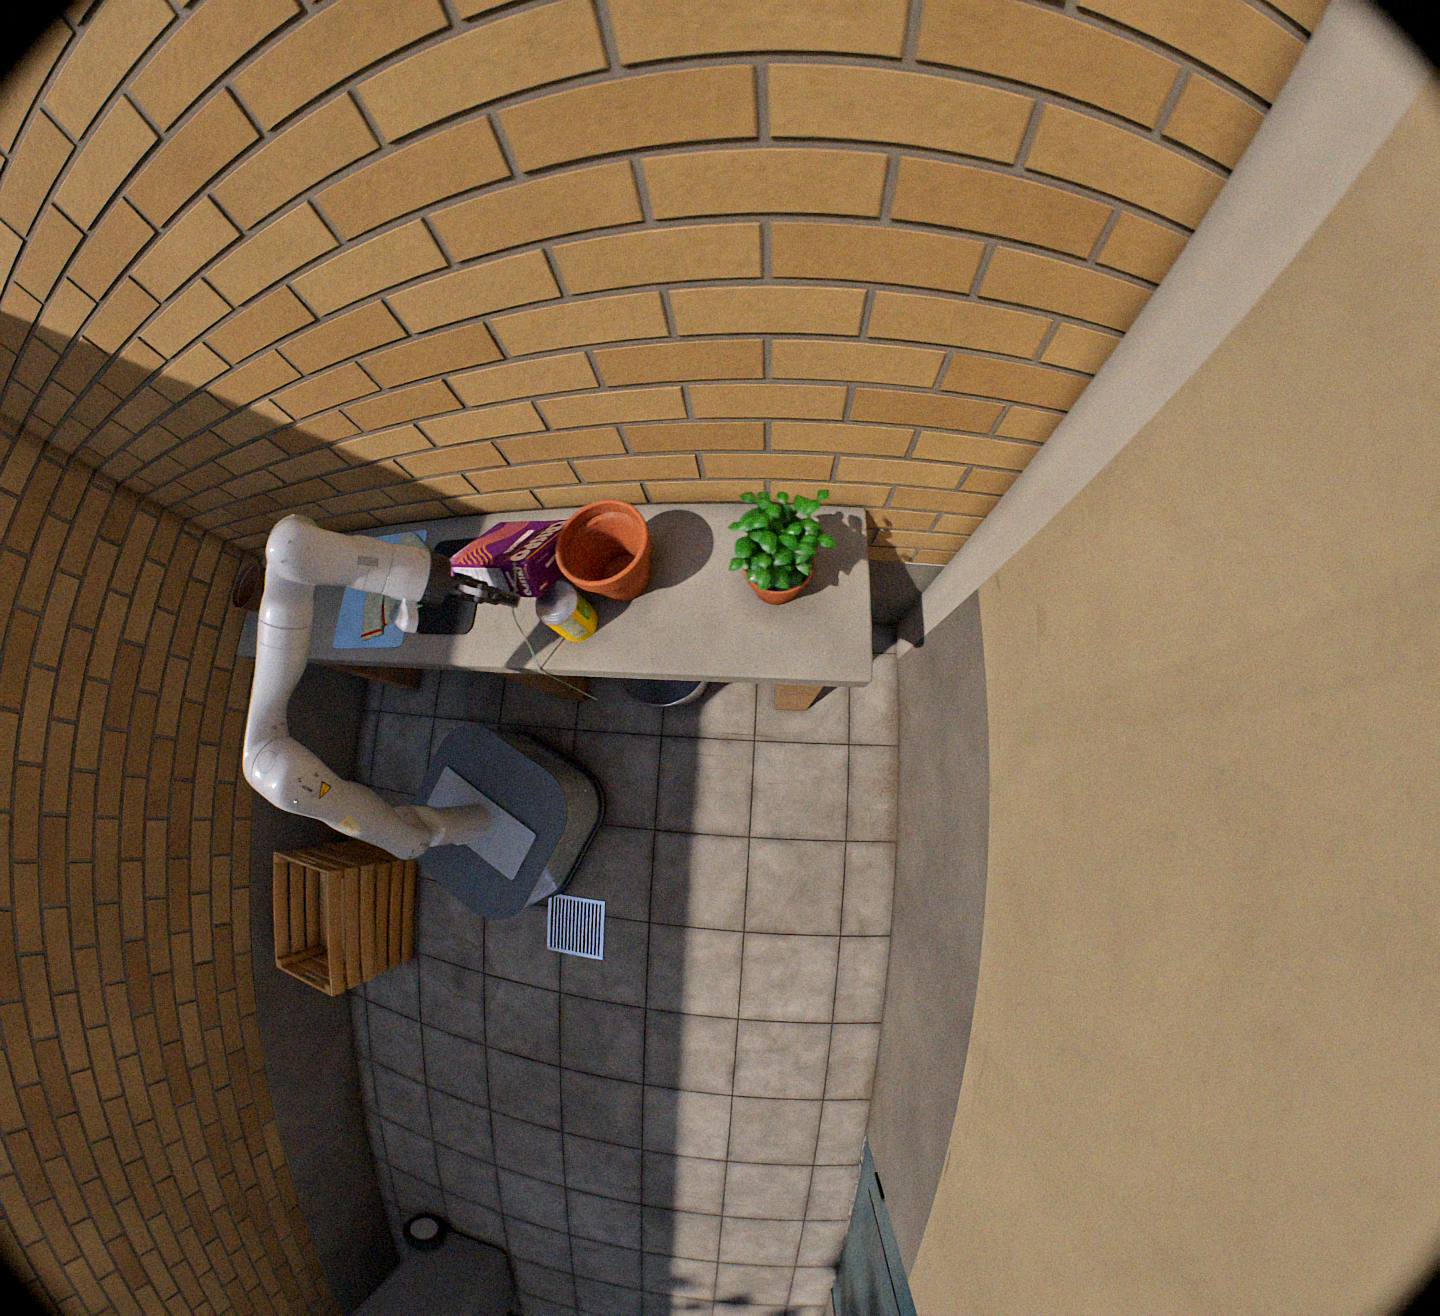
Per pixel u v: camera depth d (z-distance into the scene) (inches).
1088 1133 11.81
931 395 20.72
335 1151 36.98
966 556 35.03
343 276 12.82
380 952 45.39
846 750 54.06
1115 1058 12.33
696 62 7.18
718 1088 45.50
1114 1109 11.09
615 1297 35.57
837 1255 36.49
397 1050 48.45
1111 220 9.35
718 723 56.14
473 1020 49.37
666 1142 43.82
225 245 8.89
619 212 12.49
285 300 12.91
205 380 15.53
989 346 16.91
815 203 11.89
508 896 41.86
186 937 27.77
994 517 29.71
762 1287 35.45
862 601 30.28
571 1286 36.30
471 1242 37.71
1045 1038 17.55
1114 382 15.38
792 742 55.00
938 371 19.09
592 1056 47.51
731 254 14.35
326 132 6.63
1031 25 4.14
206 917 31.06
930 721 42.98
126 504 22.76
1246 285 6.95
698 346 19.23
